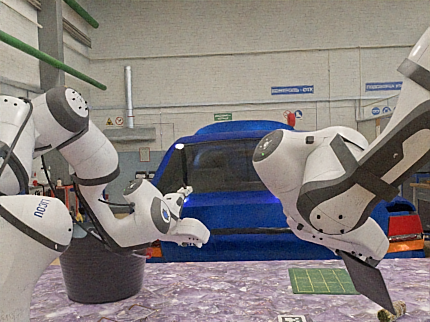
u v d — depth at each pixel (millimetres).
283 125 5464
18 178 719
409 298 1302
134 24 9692
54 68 7199
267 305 1282
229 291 1423
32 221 623
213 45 9611
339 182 556
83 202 1074
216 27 9592
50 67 7202
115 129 9599
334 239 777
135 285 1397
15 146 724
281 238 2032
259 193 2293
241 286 1471
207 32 9607
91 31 9753
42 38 7191
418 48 503
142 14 9673
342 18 9431
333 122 9529
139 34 9695
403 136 492
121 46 9728
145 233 1104
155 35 9675
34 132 806
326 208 574
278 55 9539
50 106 848
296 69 9529
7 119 752
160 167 2869
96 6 9724
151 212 1105
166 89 9709
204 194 2399
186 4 9609
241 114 9636
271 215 2020
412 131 486
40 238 624
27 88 6644
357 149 628
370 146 530
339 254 843
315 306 1261
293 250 2030
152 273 1668
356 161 539
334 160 607
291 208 724
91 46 9766
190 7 9607
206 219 2052
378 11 9382
